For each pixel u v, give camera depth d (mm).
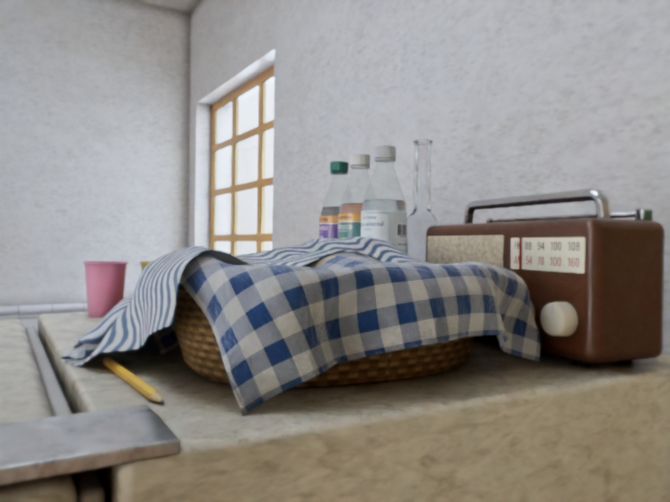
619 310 493
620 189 755
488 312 435
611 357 491
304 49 1543
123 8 2343
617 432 465
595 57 789
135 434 298
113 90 2327
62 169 2237
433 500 371
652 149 719
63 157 2239
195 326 417
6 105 2143
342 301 393
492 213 948
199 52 2357
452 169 1033
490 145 954
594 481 451
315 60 1488
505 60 928
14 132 2156
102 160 2309
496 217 941
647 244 506
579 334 494
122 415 330
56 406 421
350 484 340
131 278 2369
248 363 358
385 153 813
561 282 513
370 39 1268
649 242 507
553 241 521
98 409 358
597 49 787
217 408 363
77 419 322
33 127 2187
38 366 559
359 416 351
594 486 451
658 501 494
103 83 2308
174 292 382
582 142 805
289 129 1618
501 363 517
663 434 497
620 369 502
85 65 2274
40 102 2198
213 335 409
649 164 722
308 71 1522
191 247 440
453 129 1032
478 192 977
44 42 2203
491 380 451
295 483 321
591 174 792
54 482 267
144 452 282
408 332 397
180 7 2414
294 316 366
